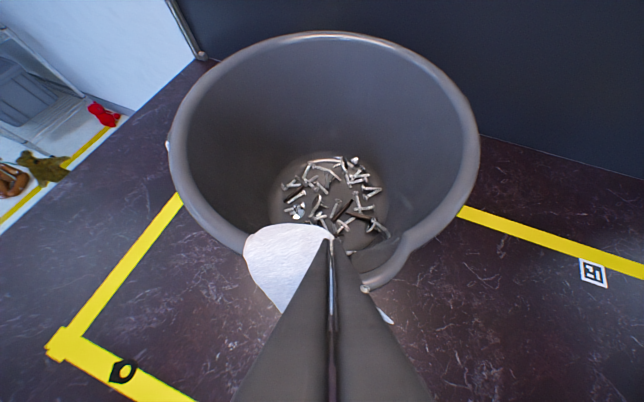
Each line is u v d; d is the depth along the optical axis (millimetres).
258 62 327
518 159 532
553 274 415
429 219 204
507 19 372
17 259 420
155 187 491
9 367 347
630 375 349
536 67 411
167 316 380
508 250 435
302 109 418
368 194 462
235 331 371
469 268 419
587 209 475
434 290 402
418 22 421
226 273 412
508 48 403
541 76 419
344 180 497
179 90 630
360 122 434
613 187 500
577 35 357
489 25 387
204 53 677
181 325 374
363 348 74
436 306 390
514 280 410
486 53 421
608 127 447
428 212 225
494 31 391
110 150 535
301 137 465
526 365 354
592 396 337
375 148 453
